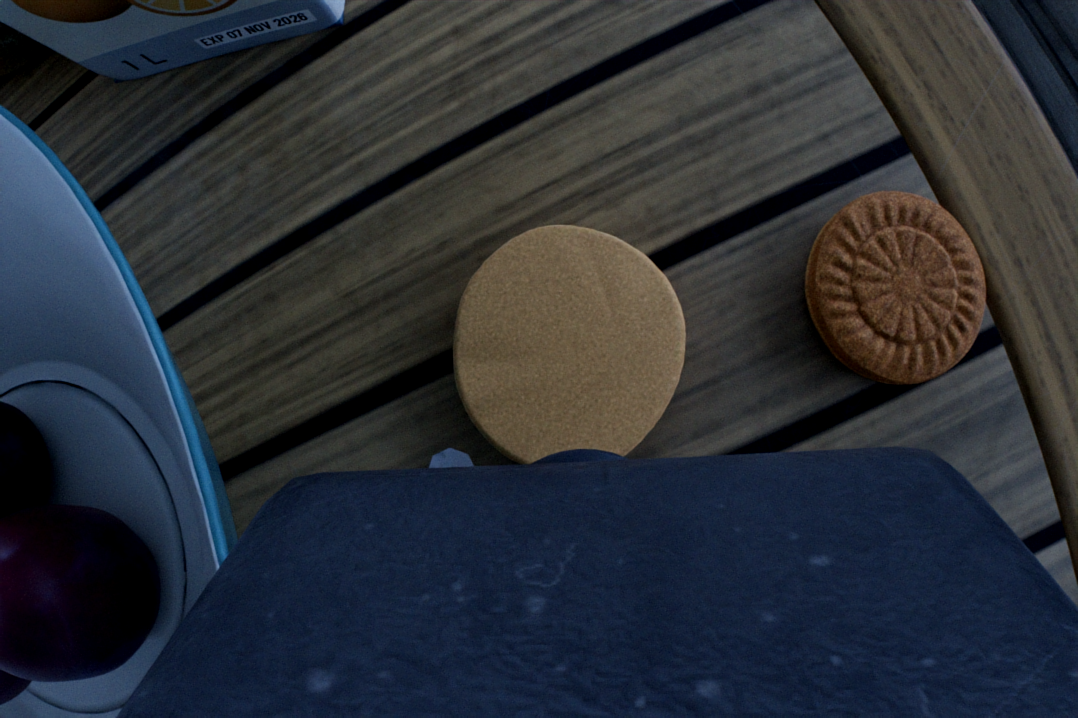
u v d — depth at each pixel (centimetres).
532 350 15.0
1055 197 10.6
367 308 18.2
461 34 16.6
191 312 20.5
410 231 17.6
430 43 17.0
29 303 18.5
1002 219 11.3
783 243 13.8
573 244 14.5
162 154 20.7
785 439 14.1
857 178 12.8
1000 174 11.2
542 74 15.8
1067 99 27.7
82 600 15.6
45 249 15.4
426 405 17.7
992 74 10.9
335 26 18.0
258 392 19.7
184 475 18.4
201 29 17.8
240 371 19.9
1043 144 10.5
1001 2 29.0
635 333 14.1
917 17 11.6
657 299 13.8
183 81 20.3
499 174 16.5
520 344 15.1
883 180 12.6
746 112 13.8
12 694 19.3
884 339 12.0
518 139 16.3
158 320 21.0
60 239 13.9
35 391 21.1
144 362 15.8
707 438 14.9
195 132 20.2
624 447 14.3
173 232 20.7
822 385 13.6
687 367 15.0
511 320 15.1
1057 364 10.9
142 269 21.2
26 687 20.3
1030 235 11.0
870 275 11.9
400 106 17.5
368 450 18.4
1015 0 27.9
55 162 9.6
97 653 16.1
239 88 19.5
